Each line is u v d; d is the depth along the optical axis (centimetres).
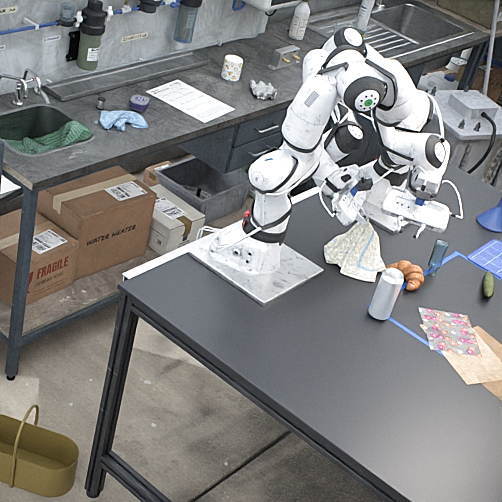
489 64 531.1
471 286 313.9
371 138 487.3
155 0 370.4
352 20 498.1
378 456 240.9
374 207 339.5
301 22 453.7
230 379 260.0
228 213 452.9
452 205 356.2
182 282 282.6
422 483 236.5
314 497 350.2
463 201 360.6
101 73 382.5
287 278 292.8
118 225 388.7
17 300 341.7
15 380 366.3
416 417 255.9
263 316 277.5
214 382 388.9
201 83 397.4
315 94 256.0
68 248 370.9
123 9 366.2
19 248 329.5
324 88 255.7
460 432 254.7
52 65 364.5
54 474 318.1
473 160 443.8
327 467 363.8
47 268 367.4
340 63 256.3
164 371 388.0
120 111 357.8
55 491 323.7
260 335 270.1
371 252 307.1
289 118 263.9
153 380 382.4
